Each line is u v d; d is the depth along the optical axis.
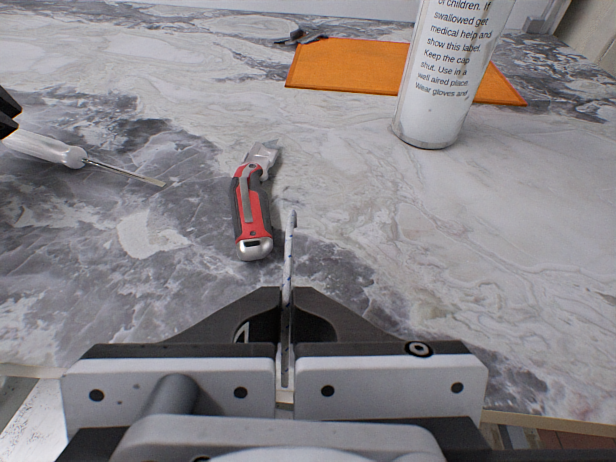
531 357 0.209
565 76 0.549
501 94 0.480
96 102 0.420
